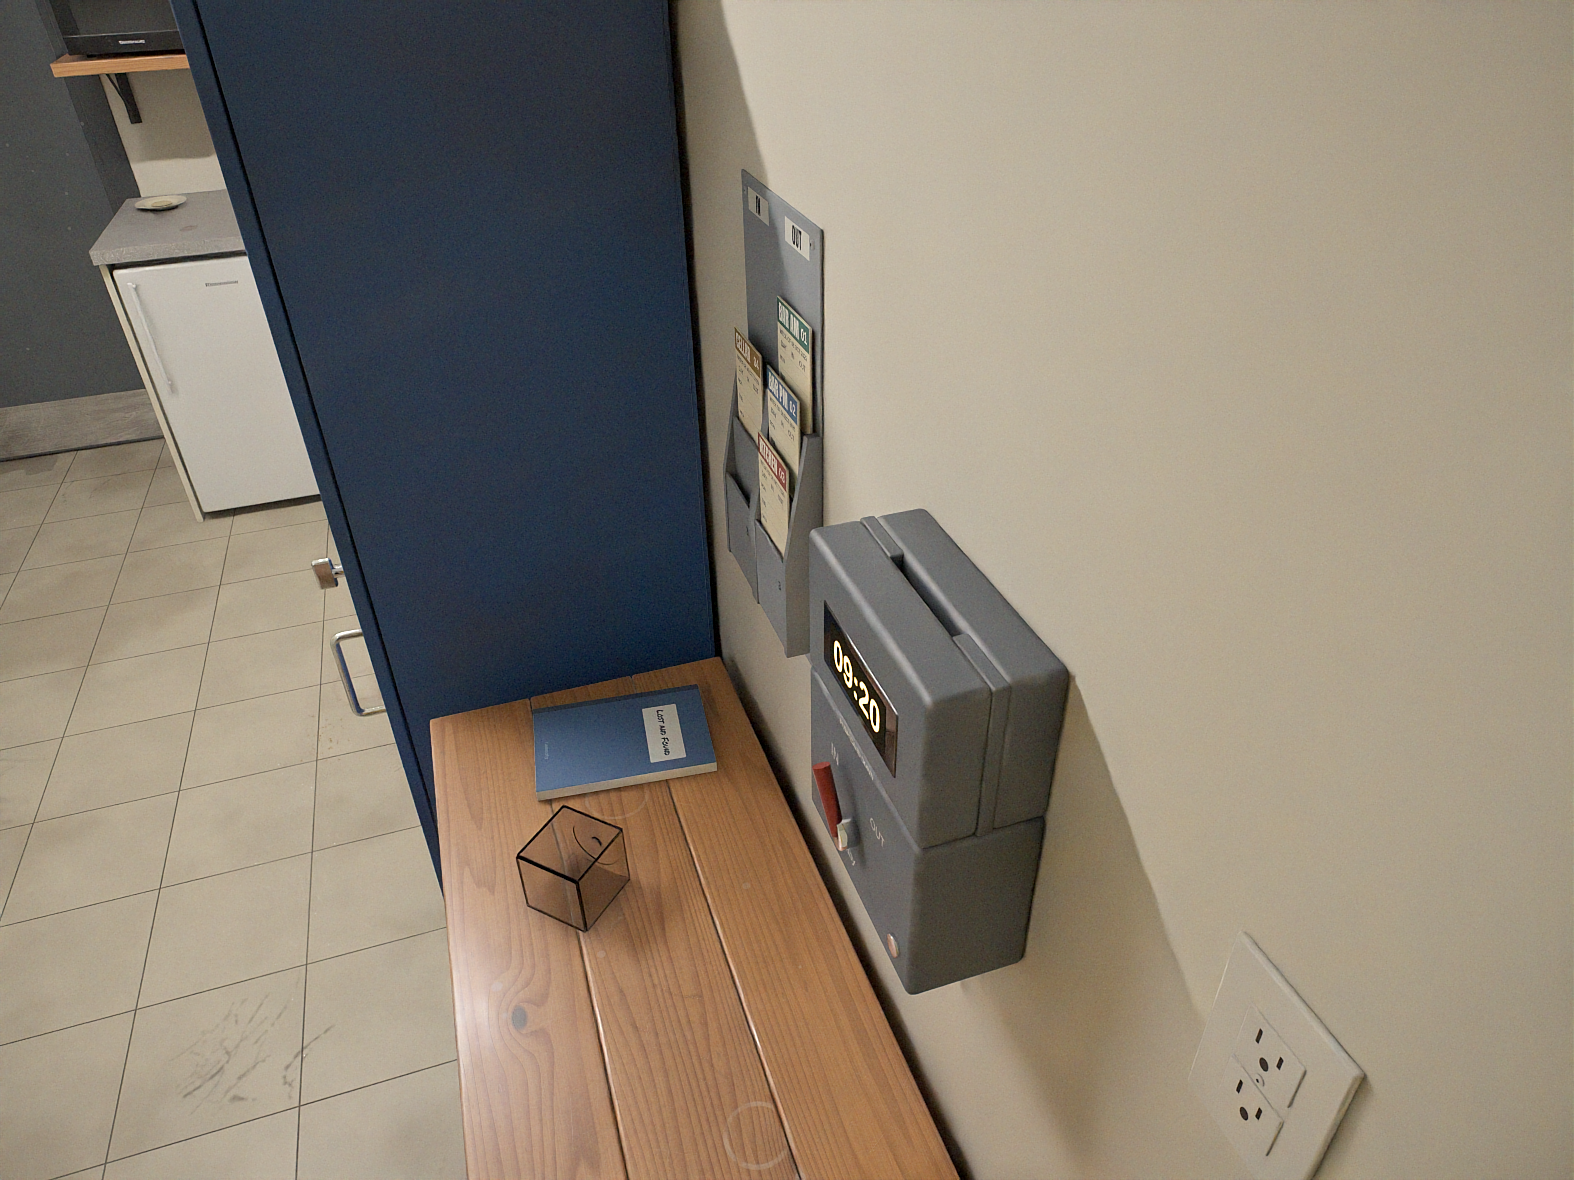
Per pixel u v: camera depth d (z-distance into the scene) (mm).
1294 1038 441
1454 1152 376
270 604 3127
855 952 1049
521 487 1294
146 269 3075
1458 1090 368
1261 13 359
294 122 1018
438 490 1263
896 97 638
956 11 551
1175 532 460
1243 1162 505
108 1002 2029
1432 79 304
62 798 2484
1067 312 507
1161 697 494
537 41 1046
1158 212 429
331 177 1053
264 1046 1945
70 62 2926
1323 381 364
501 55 1043
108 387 3907
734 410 1084
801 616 995
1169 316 435
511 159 1095
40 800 2480
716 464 1329
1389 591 355
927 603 643
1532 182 282
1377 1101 408
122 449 4002
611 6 1050
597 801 1225
